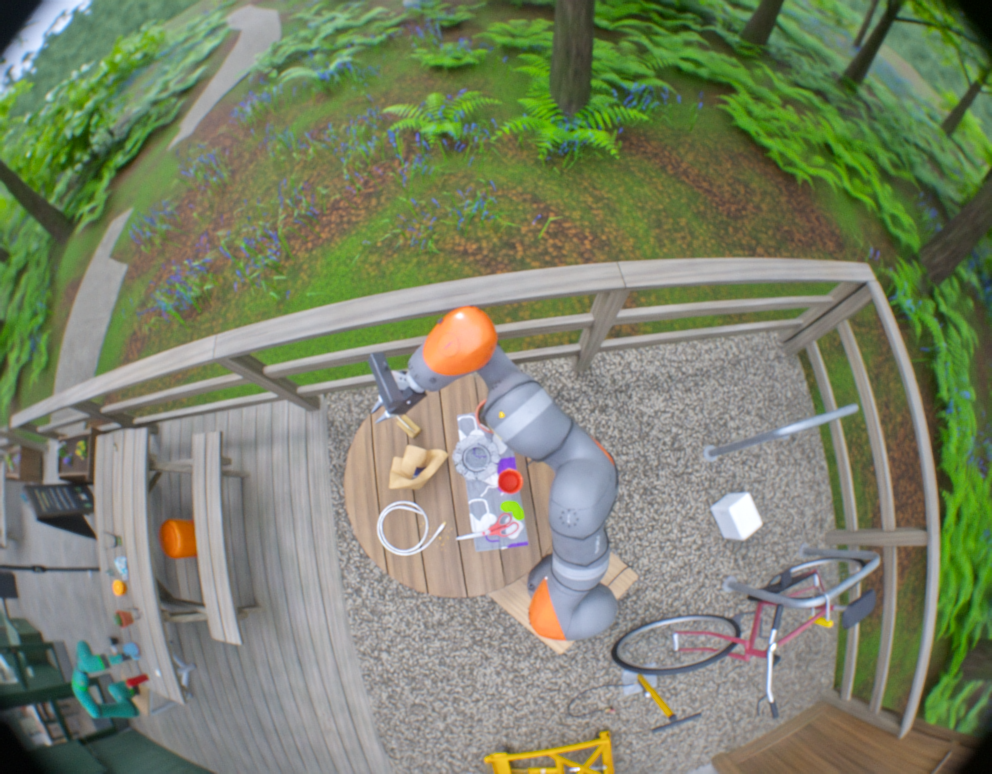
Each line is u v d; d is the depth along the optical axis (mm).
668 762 1461
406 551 1172
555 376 2304
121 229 3029
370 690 1731
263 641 1810
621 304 1499
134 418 1984
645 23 3685
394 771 1511
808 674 1550
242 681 1683
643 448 2155
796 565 1818
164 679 1048
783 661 1629
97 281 2831
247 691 1659
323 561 1993
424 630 1869
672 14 3884
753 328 2041
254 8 5930
